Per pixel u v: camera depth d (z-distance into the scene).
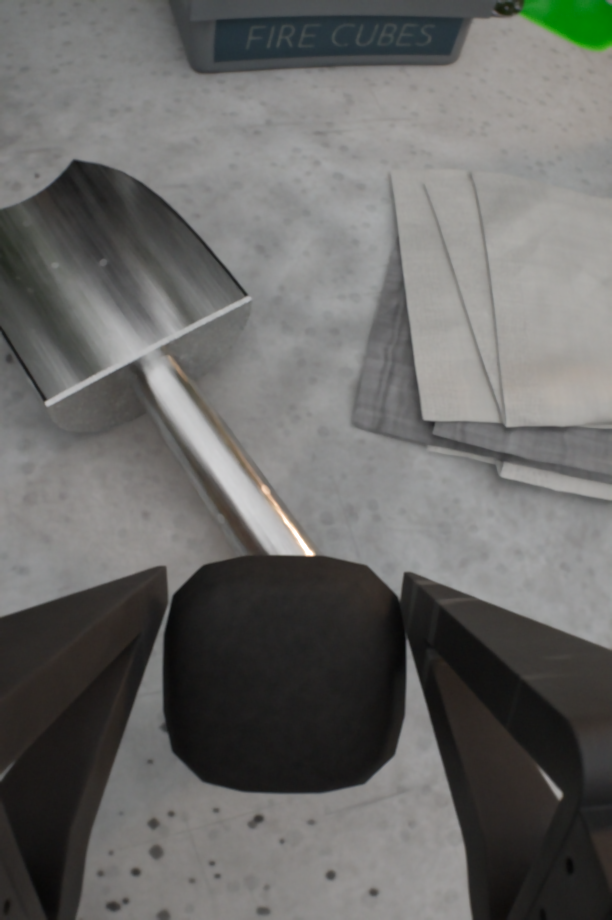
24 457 0.203
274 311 0.238
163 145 0.265
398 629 0.131
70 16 0.295
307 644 0.121
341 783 0.122
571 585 0.214
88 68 0.280
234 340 0.210
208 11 0.251
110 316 0.225
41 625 0.096
